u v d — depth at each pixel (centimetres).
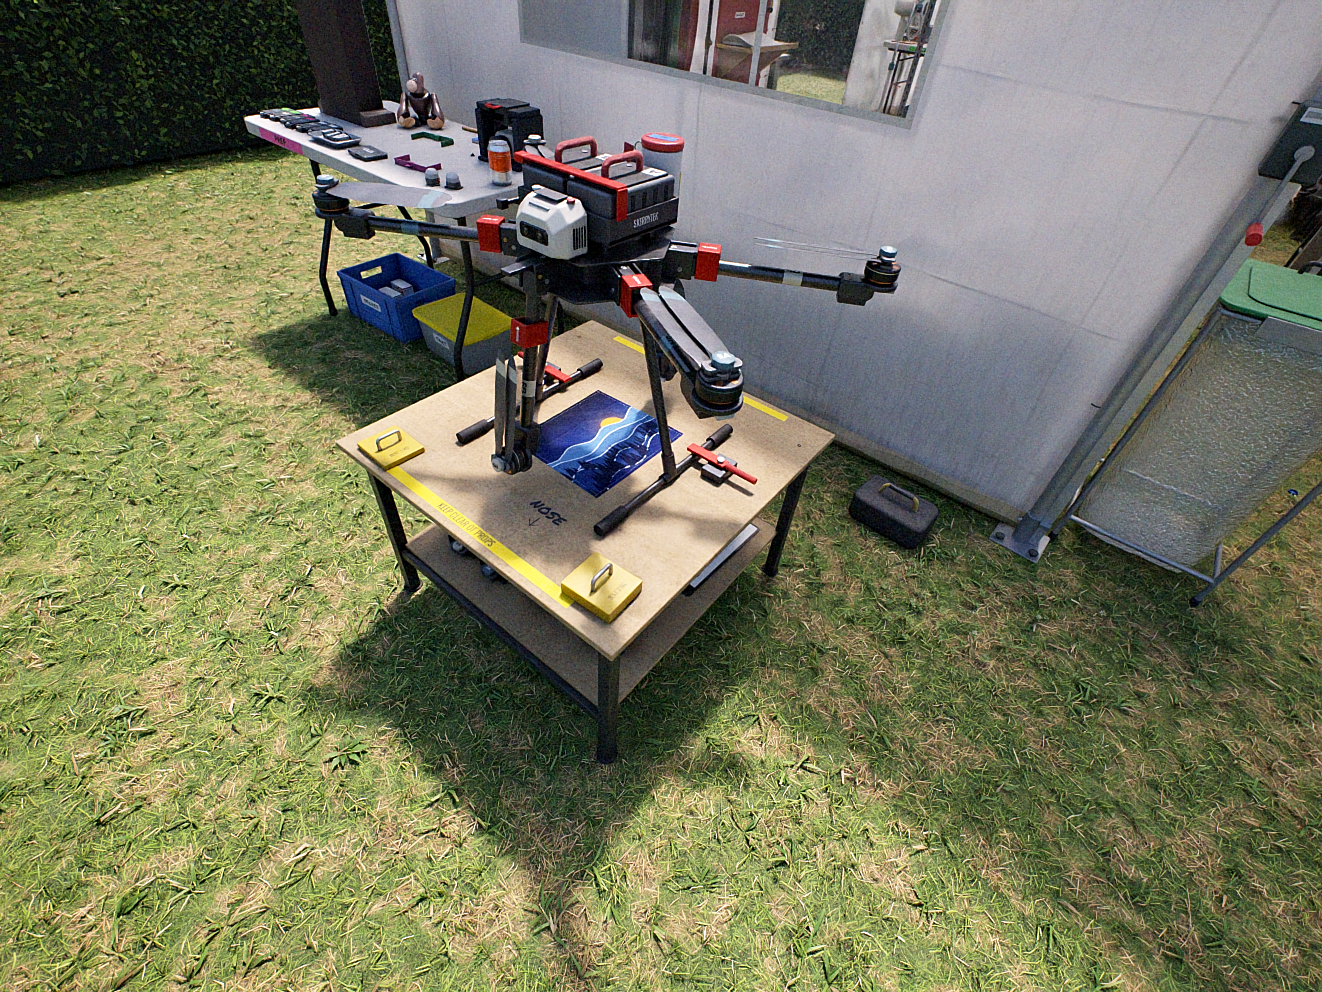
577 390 150.5
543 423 139.4
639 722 139.3
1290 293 146.1
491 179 186.3
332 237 327.0
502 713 139.8
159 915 107.9
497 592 143.8
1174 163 130.6
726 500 125.0
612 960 107.9
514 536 113.5
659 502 123.1
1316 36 110.8
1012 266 159.0
